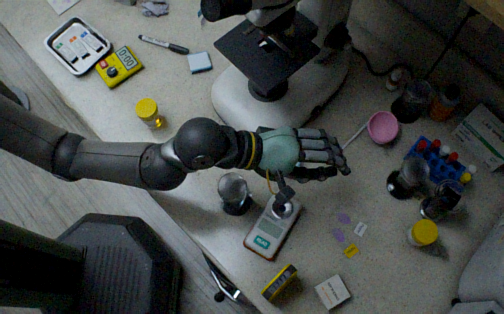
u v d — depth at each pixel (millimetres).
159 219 1788
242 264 807
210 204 851
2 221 1029
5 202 1855
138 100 942
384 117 868
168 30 1004
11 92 1927
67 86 969
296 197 846
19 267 1088
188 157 588
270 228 799
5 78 2093
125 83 960
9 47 2163
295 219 831
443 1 748
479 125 795
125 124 924
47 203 1841
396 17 856
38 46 1017
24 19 1053
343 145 875
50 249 1257
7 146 688
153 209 1804
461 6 716
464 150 858
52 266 1270
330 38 794
